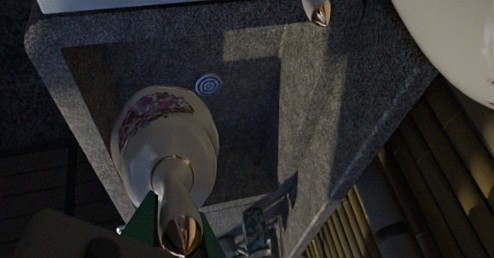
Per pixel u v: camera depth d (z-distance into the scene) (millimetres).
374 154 554
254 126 934
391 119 471
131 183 164
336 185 641
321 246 1090
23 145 1718
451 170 513
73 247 54
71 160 1665
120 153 186
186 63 685
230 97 807
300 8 441
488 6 132
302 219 862
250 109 866
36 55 398
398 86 426
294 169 839
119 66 648
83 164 1654
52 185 1585
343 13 467
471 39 144
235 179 932
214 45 666
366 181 631
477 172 468
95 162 601
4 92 1429
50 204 1537
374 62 469
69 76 435
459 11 144
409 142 599
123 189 703
